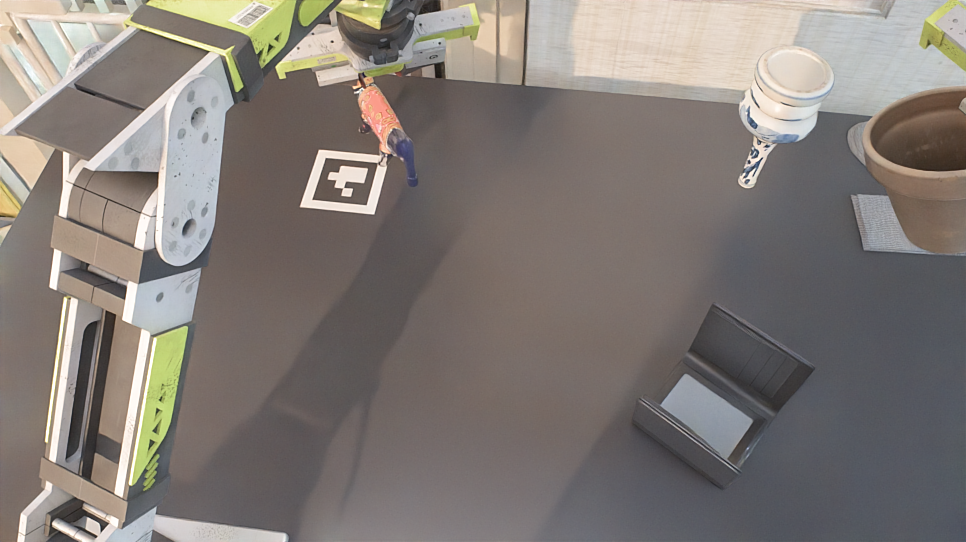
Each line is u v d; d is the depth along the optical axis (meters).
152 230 0.393
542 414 0.706
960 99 0.567
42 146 1.490
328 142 0.892
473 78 1.072
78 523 0.506
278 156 0.881
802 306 0.766
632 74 0.974
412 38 0.665
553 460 0.682
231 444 0.693
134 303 0.400
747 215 0.828
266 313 0.767
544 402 0.713
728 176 0.858
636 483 0.670
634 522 0.652
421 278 0.788
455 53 1.036
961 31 0.453
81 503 0.495
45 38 2.414
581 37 0.935
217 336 0.754
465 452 0.687
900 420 0.699
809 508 0.656
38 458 0.687
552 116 0.911
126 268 0.395
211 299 0.777
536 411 0.708
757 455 0.683
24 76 1.363
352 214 0.834
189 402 0.716
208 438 0.696
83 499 0.460
